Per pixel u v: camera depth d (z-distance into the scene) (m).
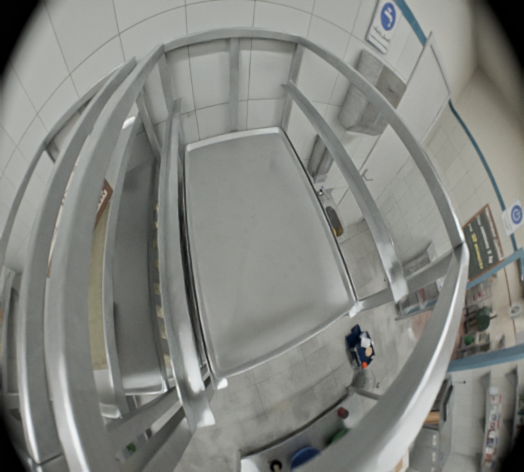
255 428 1.250
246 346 0.329
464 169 0.620
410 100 0.564
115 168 0.251
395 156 1.096
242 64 0.374
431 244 1.256
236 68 0.361
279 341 0.342
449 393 0.641
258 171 0.501
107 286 0.162
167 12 0.157
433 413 0.354
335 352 1.621
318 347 1.627
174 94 0.360
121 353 0.262
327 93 0.534
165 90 0.310
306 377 1.500
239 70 0.387
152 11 0.132
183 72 0.320
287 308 0.370
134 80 0.112
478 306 1.568
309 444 1.070
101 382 0.117
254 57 0.365
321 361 1.574
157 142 0.429
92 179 0.063
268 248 0.415
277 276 0.393
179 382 0.145
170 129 0.306
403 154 1.103
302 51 0.348
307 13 0.259
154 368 0.274
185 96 0.384
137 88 0.125
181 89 0.359
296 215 0.461
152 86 0.299
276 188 0.486
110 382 0.124
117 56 0.160
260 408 1.339
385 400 0.051
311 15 0.264
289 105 0.513
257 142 0.553
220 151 0.515
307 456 1.012
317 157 0.772
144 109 0.313
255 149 0.537
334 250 0.429
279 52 0.368
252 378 1.446
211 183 0.463
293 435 1.247
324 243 0.443
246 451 1.132
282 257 0.412
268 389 1.422
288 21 0.281
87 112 0.088
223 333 0.332
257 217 0.442
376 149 0.947
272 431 1.253
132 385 0.242
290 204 0.472
